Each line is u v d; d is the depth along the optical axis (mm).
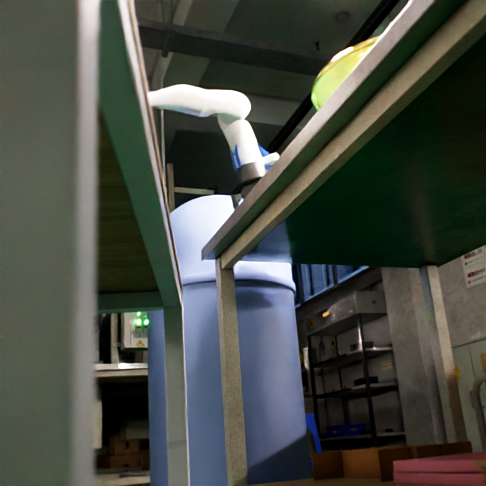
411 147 1065
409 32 758
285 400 1616
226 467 1494
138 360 4815
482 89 900
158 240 789
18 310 189
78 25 225
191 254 1678
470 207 1379
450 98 917
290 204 1170
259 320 1641
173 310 1146
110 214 781
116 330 3538
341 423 7212
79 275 200
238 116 1557
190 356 1594
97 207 755
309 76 5414
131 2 429
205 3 4010
